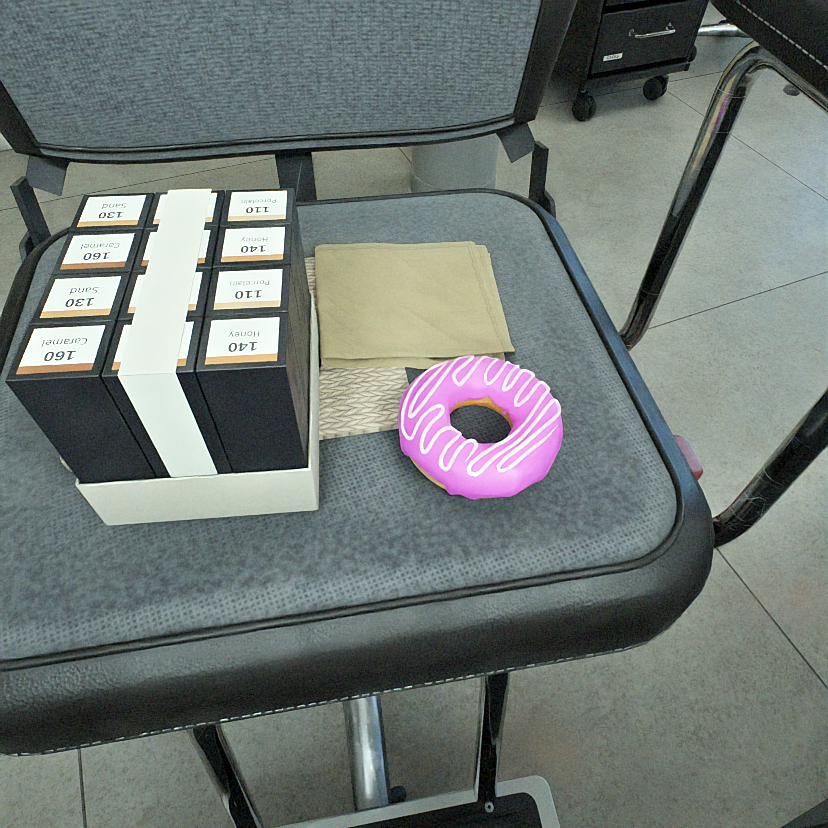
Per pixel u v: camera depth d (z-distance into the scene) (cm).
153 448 30.9
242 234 33.0
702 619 86.5
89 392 27.3
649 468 40.0
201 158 56.3
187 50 48.2
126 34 46.3
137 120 50.9
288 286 30.6
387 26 49.2
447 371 39.4
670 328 123.6
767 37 34.8
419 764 74.6
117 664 32.1
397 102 53.8
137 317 28.8
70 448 30.2
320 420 41.0
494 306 48.5
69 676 31.8
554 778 74.0
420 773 74.0
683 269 135.5
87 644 32.4
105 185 151.1
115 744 75.2
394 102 53.8
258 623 33.1
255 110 52.9
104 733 34.2
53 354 27.3
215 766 44.5
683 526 37.6
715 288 131.7
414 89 52.9
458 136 57.1
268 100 52.4
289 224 33.7
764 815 72.1
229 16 47.3
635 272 134.5
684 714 78.7
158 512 35.1
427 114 54.7
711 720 78.4
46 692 31.5
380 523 36.9
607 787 73.5
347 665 33.6
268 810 71.3
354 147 58.2
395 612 34.1
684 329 123.5
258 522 36.7
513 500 38.1
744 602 88.2
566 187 155.1
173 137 53.1
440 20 48.8
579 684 80.7
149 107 50.4
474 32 49.2
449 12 48.3
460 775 73.9
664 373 115.9
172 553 35.4
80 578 34.4
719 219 147.8
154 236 32.8
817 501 99.0
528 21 48.4
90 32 45.3
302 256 38.7
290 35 49.0
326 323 45.1
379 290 48.6
